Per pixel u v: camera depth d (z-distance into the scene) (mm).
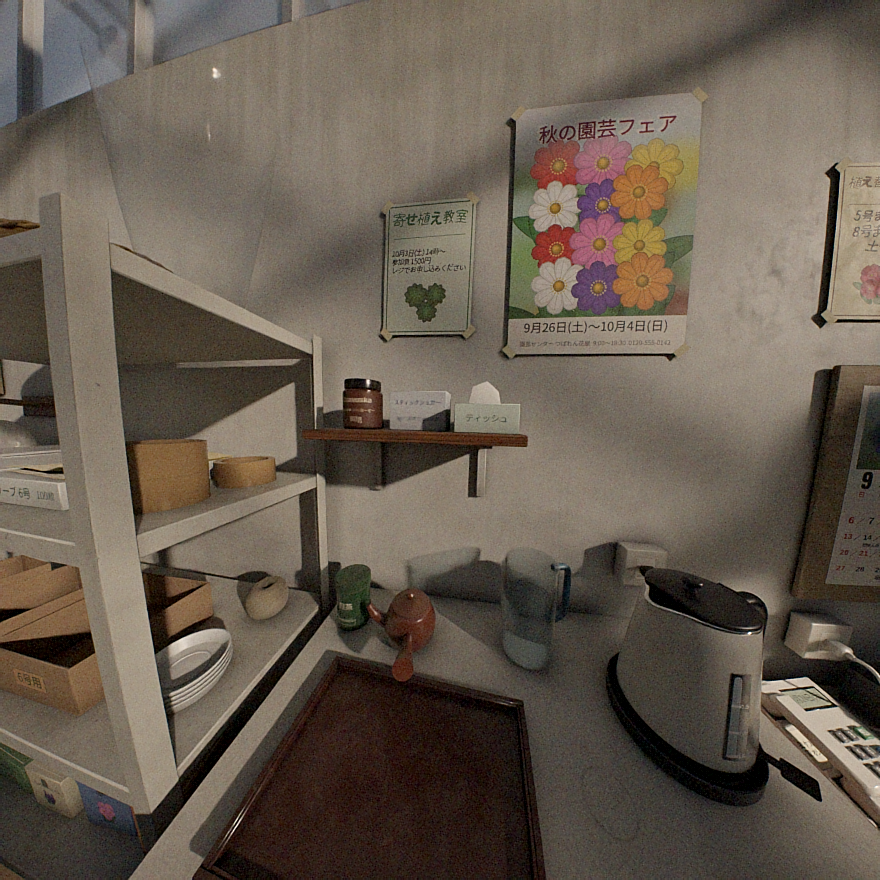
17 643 351
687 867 205
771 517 464
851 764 301
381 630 478
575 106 439
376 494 585
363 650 434
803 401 437
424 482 564
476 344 517
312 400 544
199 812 233
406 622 421
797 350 430
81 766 262
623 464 496
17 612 453
